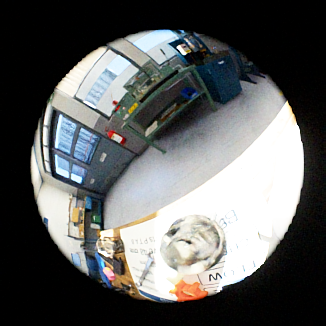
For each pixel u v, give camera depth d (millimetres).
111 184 2848
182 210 161
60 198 1690
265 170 88
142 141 1932
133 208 1633
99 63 511
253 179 100
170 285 81
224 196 123
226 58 455
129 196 1868
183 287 59
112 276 166
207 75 783
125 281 137
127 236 229
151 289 86
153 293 73
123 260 197
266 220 58
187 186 1112
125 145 1857
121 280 148
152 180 1564
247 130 790
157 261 135
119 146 1953
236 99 981
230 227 96
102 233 391
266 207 69
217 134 1076
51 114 524
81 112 947
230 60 467
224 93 953
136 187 1804
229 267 57
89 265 424
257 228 65
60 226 1102
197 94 998
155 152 1808
